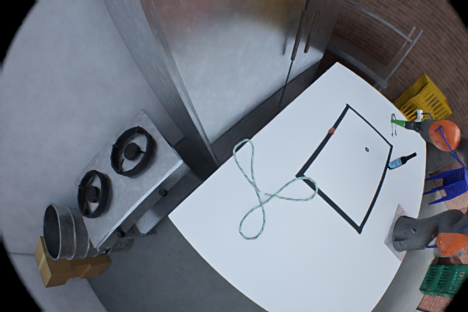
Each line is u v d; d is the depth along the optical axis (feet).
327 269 1.559
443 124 0.701
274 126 2.561
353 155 2.315
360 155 2.313
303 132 2.511
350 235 1.748
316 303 1.316
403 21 2.044
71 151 2.076
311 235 1.808
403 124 1.410
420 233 1.047
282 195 2.072
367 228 1.758
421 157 2.249
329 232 1.804
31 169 1.075
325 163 2.264
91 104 2.048
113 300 2.566
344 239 1.733
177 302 3.046
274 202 2.032
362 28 3.828
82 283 2.275
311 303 1.328
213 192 2.101
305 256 1.682
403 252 1.387
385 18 2.619
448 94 1.959
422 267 2.395
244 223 1.916
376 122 2.659
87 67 1.520
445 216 0.694
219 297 3.243
